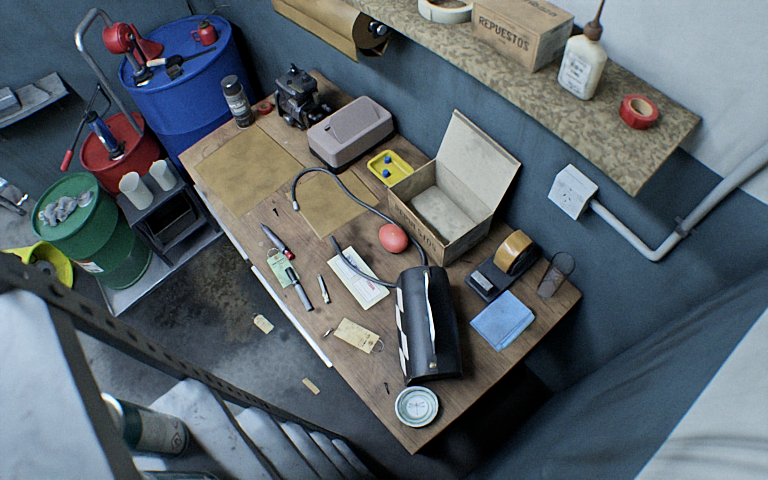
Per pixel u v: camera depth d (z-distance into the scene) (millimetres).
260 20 1667
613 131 517
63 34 1636
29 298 280
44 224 1712
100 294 2174
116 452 237
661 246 724
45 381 248
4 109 1552
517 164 966
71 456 225
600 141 510
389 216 1231
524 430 1457
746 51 448
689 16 467
